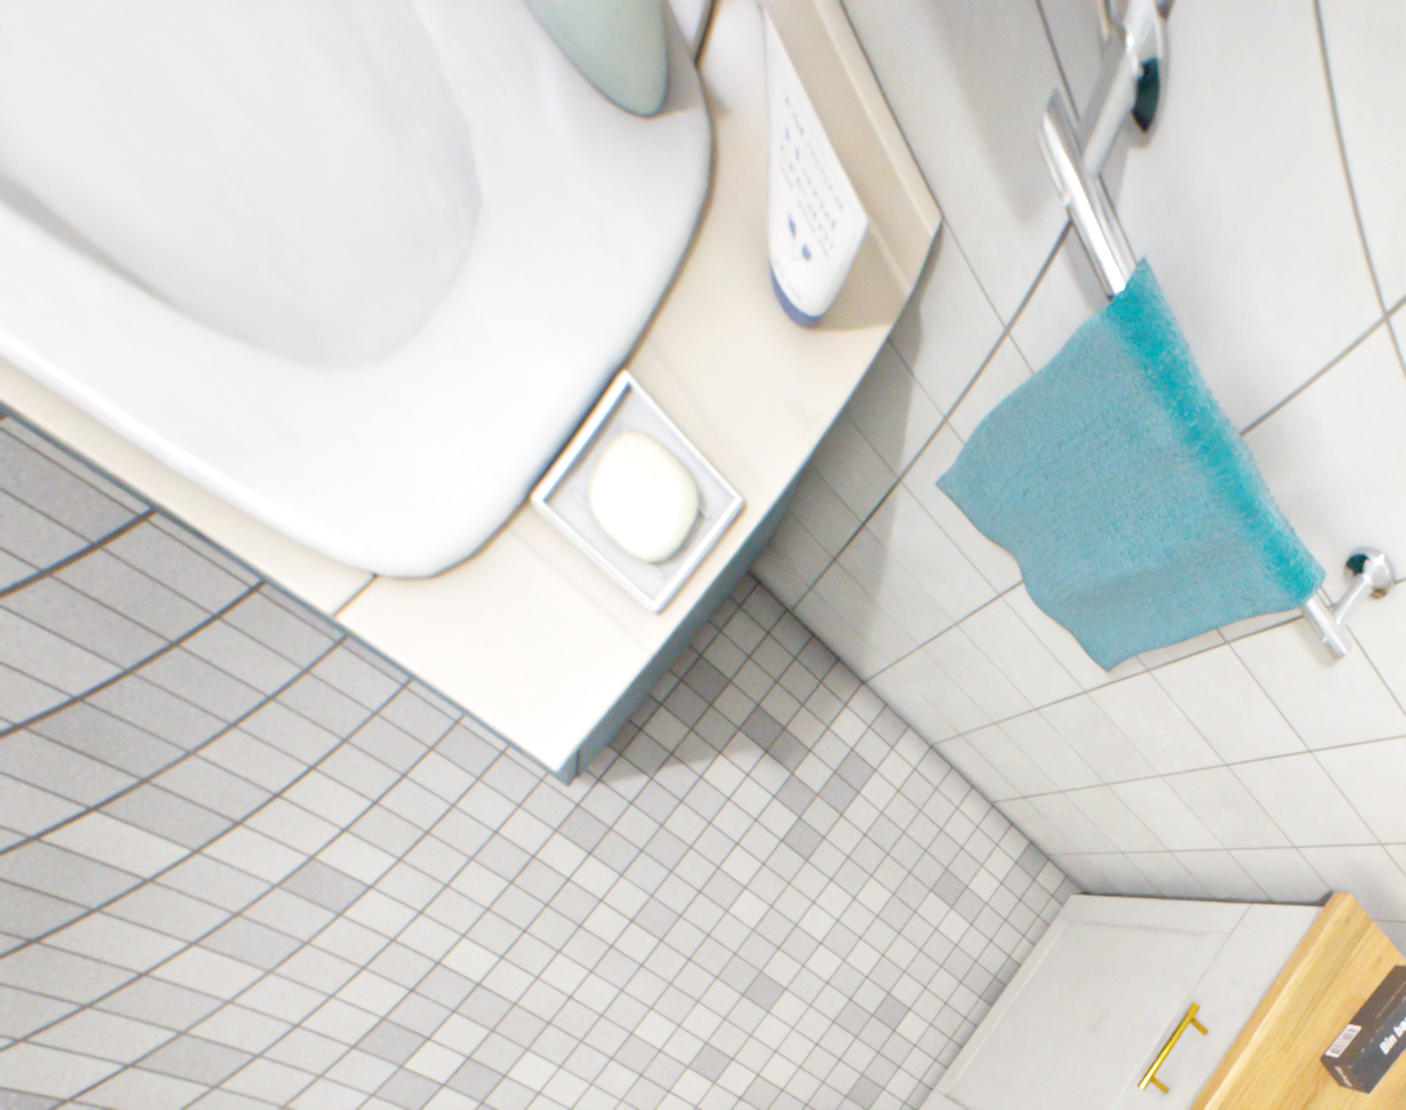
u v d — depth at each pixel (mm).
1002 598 1114
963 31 659
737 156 730
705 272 724
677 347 720
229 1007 1337
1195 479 665
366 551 651
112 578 1264
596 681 721
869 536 1178
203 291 723
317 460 642
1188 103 594
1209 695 1029
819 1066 1716
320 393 642
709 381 729
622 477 687
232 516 645
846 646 1535
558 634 707
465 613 684
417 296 744
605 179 688
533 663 703
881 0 688
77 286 617
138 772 1282
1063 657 1147
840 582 1341
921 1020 1796
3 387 623
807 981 1676
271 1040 1356
